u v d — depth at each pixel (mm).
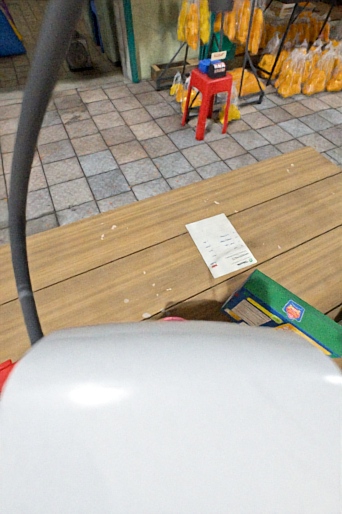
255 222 481
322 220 491
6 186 1593
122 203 1536
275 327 275
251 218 487
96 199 1548
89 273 403
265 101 2415
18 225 64
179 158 1826
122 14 2105
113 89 2441
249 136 2035
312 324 240
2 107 2159
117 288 389
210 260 425
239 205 507
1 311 361
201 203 506
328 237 466
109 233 452
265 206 508
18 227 64
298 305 251
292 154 619
